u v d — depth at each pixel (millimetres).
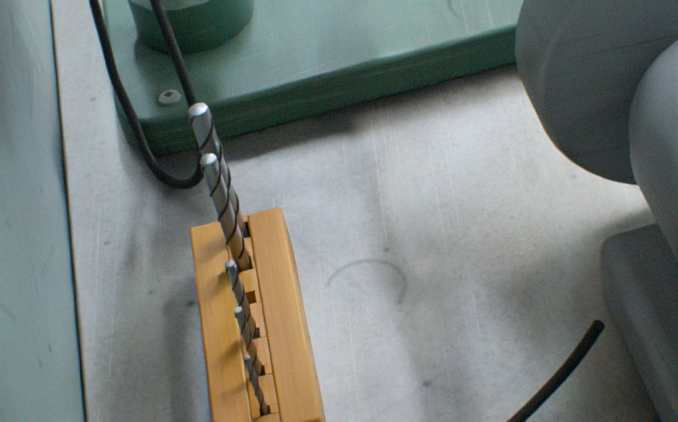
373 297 951
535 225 972
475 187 1007
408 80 1082
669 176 765
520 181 1004
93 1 1000
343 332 934
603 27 835
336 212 1013
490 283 942
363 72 1070
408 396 888
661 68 801
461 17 1087
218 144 906
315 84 1069
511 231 972
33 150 1002
